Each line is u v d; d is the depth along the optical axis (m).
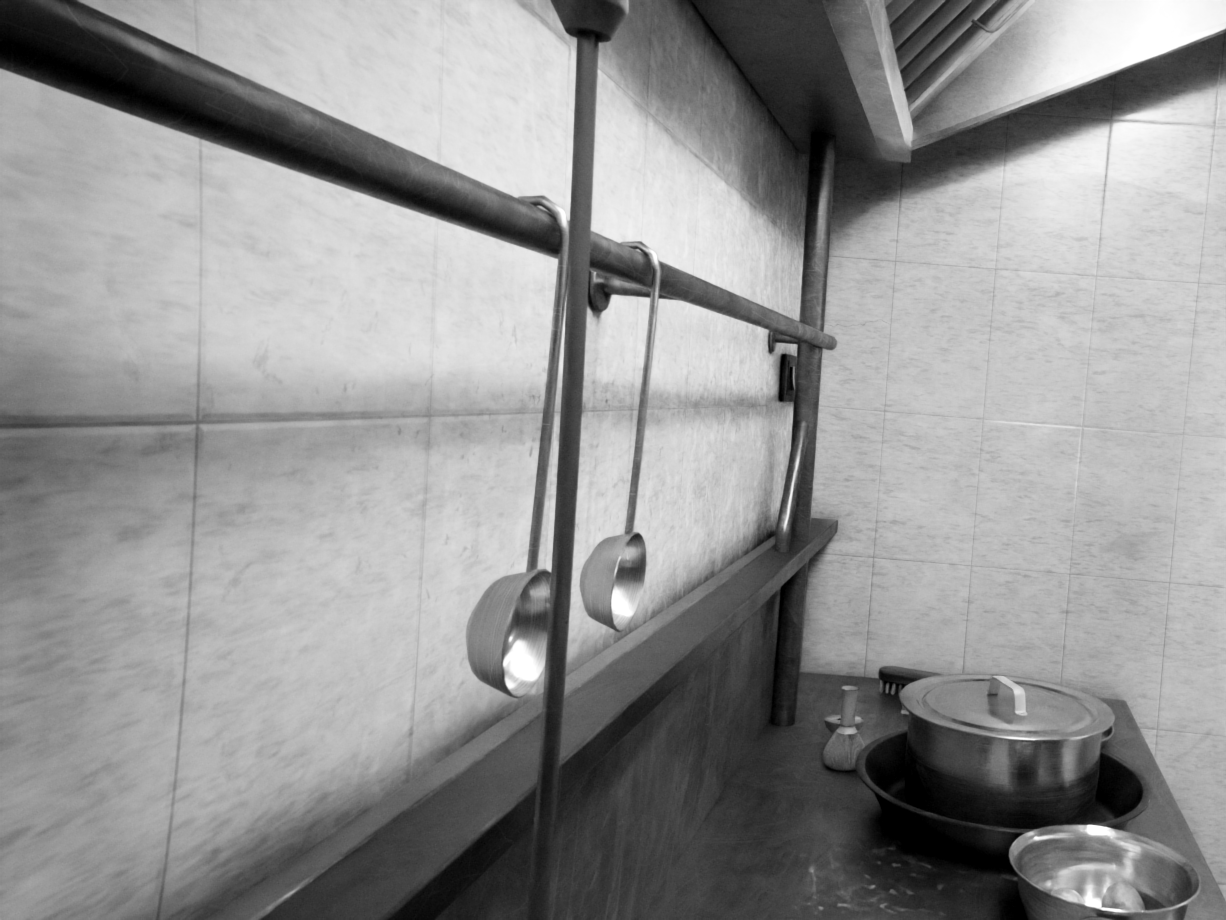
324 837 0.626
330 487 0.599
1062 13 1.876
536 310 0.847
